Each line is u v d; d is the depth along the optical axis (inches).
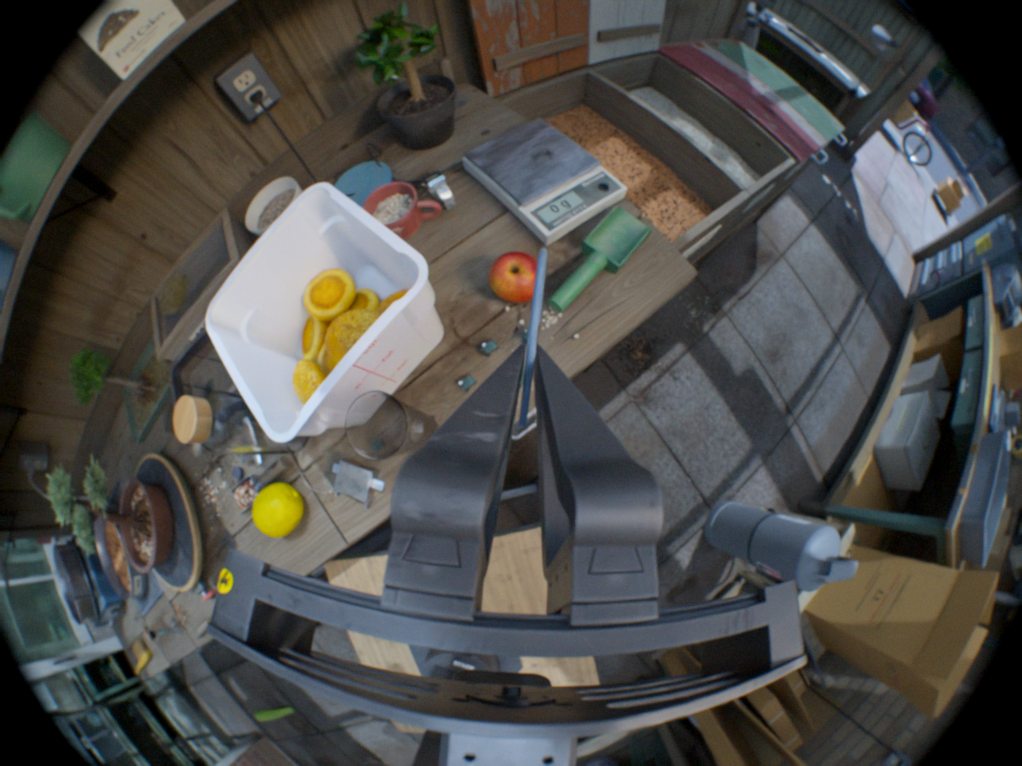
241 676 46.88
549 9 16.23
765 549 31.00
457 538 2.73
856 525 36.61
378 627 2.24
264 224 18.83
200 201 16.85
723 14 21.81
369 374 14.04
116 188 9.46
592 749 34.70
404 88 18.13
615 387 51.56
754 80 23.56
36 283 6.42
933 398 30.06
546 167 18.08
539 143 18.42
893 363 47.55
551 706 2.03
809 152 21.59
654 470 49.49
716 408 50.06
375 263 18.16
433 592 2.45
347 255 17.67
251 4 6.56
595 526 2.62
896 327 48.51
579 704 2.07
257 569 2.40
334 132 19.48
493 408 3.86
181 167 13.10
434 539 2.74
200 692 45.62
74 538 15.12
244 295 13.53
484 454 3.32
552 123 29.19
